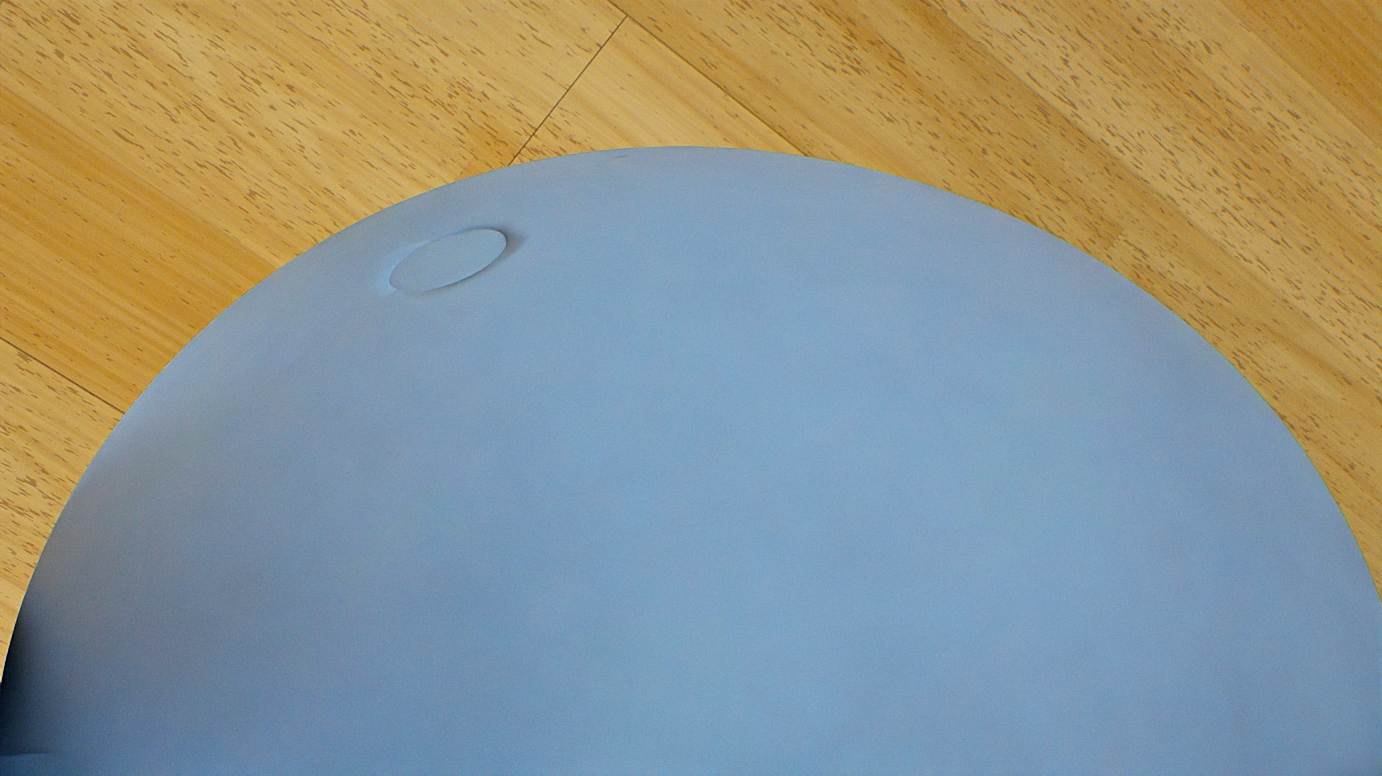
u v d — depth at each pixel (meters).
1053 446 0.167
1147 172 1.360
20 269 1.174
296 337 0.178
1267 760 0.168
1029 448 0.167
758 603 0.162
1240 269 1.400
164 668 0.172
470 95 1.220
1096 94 1.334
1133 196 1.362
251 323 0.183
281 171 1.201
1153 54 1.337
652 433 0.165
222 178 1.192
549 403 0.167
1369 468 1.474
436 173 1.227
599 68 1.237
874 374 0.167
